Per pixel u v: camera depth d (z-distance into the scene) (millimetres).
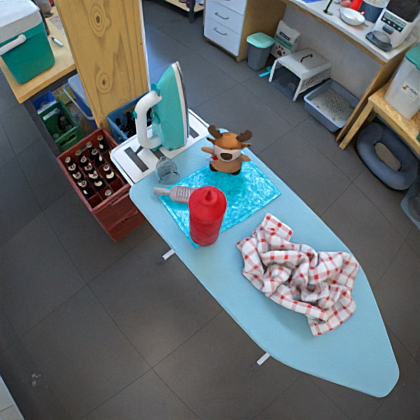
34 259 1576
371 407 1316
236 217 784
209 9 2086
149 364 1400
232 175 835
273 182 839
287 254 681
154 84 665
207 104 2123
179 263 1636
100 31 967
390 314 1559
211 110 2100
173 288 1577
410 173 1832
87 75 1110
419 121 1516
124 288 1558
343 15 1315
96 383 1326
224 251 749
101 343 1423
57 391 1276
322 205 1838
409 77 1283
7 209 1691
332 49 2058
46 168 1832
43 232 1649
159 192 770
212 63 2337
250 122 2076
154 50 2388
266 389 1373
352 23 1324
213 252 746
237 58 2327
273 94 2220
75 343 1406
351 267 708
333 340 666
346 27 1342
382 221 1822
